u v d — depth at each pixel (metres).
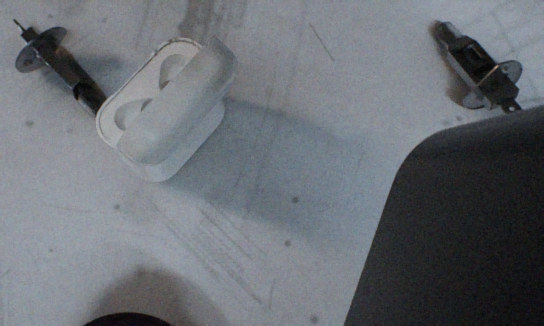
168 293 0.209
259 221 0.216
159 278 0.211
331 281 0.208
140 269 0.212
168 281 0.210
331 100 0.230
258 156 0.224
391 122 0.227
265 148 0.225
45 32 0.218
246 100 0.231
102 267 0.212
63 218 0.219
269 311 0.206
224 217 0.217
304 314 0.205
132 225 0.217
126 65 0.238
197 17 0.244
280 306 0.206
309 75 0.234
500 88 0.213
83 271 0.212
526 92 0.229
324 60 0.236
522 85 0.230
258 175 0.222
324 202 0.217
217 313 0.206
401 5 0.243
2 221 0.219
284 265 0.211
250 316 0.205
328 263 0.210
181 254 0.213
